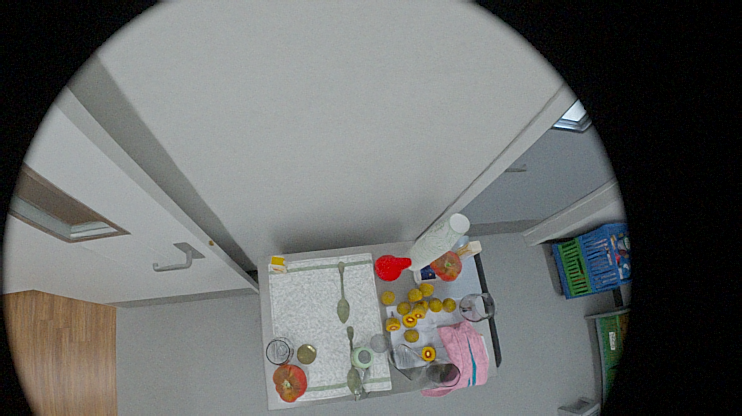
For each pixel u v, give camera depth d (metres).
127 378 1.747
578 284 1.772
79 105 0.348
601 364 1.782
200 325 1.835
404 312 0.908
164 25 0.354
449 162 0.837
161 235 0.770
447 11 0.376
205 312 1.855
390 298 0.912
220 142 0.647
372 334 0.918
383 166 0.829
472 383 0.874
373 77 0.514
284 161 0.754
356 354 0.812
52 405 1.681
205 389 1.743
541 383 1.760
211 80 0.477
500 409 1.724
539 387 1.754
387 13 0.386
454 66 0.493
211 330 1.828
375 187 0.949
